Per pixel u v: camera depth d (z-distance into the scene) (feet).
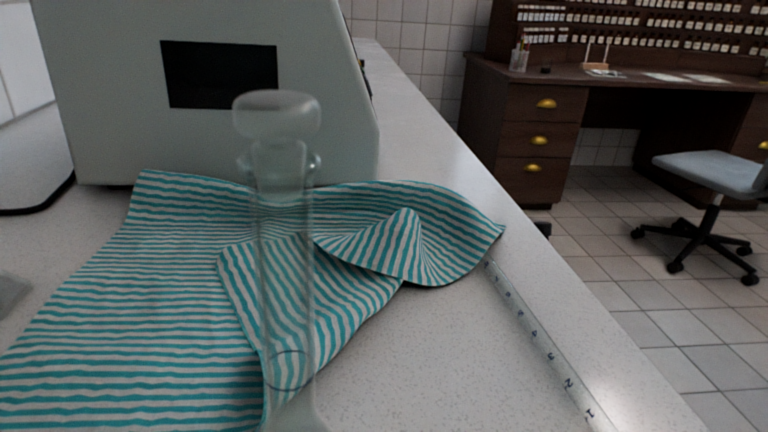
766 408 4.612
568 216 8.321
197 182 1.327
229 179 1.508
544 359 0.913
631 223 8.224
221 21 1.289
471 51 9.300
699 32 8.810
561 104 7.375
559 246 7.313
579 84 7.148
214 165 1.479
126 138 1.406
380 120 2.484
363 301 0.994
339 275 1.143
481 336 0.991
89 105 1.349
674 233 7.328
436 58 9.274
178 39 1.297
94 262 1.135
